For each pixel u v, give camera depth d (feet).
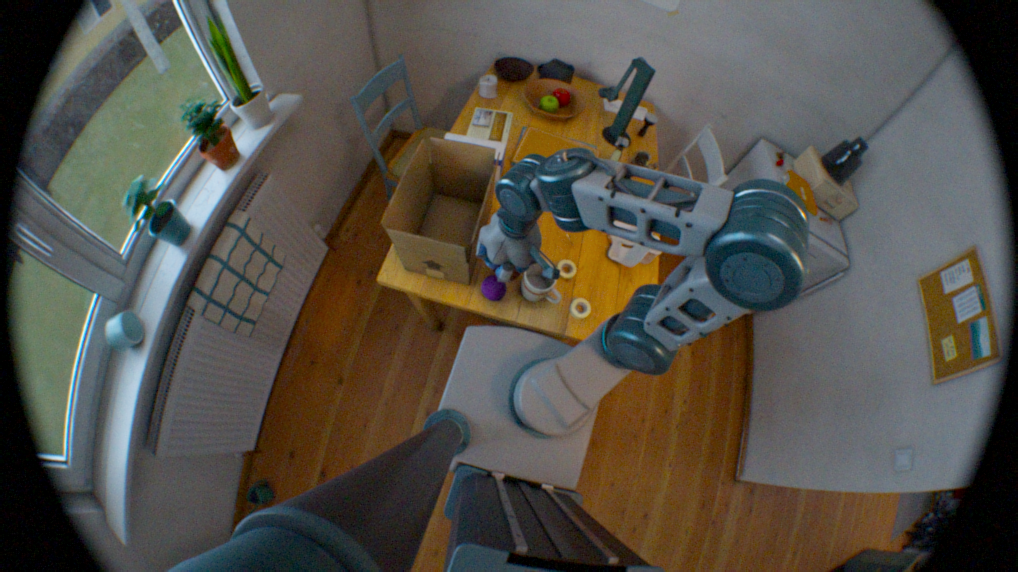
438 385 4.650
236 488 3.209
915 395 1.551
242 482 3.349
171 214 1.855
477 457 1.697
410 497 0.376
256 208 2.936
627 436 4.615
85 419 0.933
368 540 0.209
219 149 2.117
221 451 2.697
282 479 3.642
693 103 4.034
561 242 3.047
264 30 2.185
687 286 0.975
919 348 1.678
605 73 4.116
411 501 0.368
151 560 1.052
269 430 3.922
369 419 4.299
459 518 0.983
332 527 0.190
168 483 1.832
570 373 1.704
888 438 1.751
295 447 3.907
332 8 2.997
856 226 3.163
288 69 2.862
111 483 0.923
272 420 3.999
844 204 3.163
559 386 1.657
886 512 3.560
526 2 3.368
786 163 3.796
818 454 2.844
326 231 5.140
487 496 1.226
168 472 1.879
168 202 1.831
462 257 2.237
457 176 2.777
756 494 4.224
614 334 1.479
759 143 4.006
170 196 2.059
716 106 3.906
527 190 1.223
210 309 2.485
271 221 3.291
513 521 0.939
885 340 2.301
